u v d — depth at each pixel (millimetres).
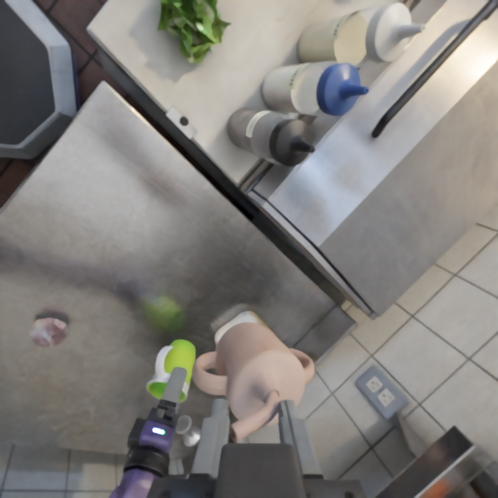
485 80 423
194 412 836
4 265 455
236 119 445
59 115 905
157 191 494
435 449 398
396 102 386
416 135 428
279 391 226
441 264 791
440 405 641
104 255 511
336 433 745
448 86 421
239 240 610
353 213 446
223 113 464
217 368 288
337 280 530
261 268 673
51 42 827
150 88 409
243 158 513
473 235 776
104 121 417
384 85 435
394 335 776
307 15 444
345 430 735
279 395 226
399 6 324
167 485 124
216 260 611
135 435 464
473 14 417
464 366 648
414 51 428
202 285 628
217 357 291
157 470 422
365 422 716
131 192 478
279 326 802
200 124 458
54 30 848
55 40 841
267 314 758
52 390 604
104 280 533
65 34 1000
